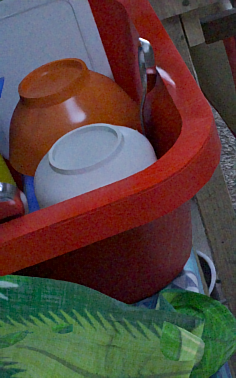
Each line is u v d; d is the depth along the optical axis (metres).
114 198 0.617
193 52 1.470
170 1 1.153
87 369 0.606
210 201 1.330
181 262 0.716
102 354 0.614
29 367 0.583
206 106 0.674
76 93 0.781
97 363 0.610
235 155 2.342
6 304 0.631
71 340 0.621
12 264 0.623
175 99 0.695
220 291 1.729
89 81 0.793
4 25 0.877
